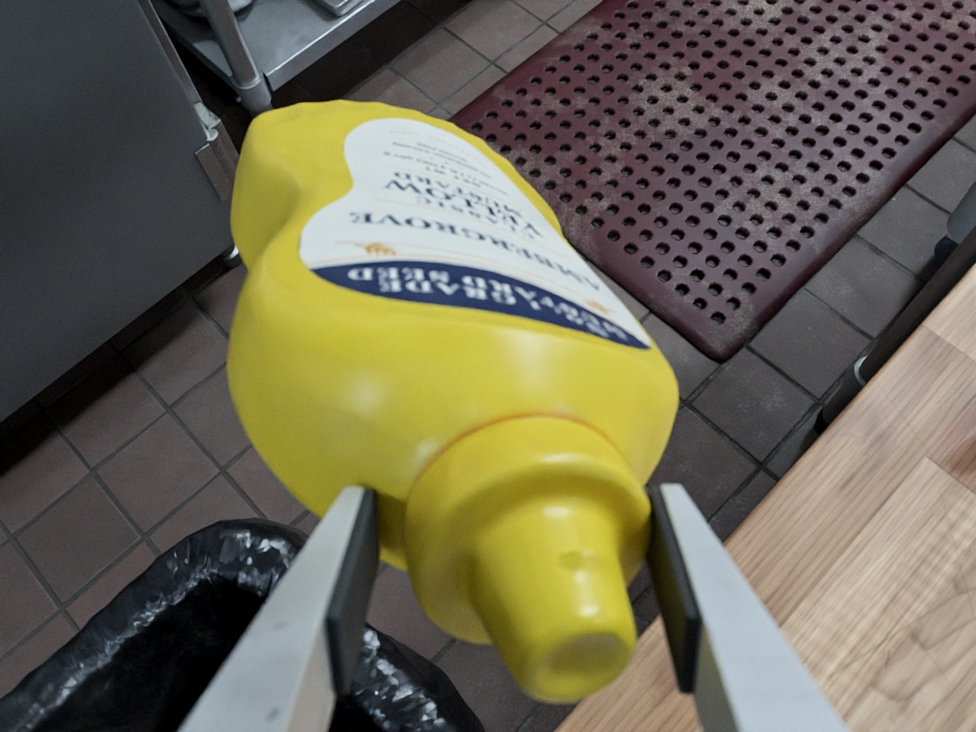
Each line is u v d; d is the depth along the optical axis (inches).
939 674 15.08
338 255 6.33
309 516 53.02
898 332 40.89
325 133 8.77
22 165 38.38
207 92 68.86
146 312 60.05
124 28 37.59
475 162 9.35
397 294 5.77
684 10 69.51
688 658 4.37
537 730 47.01
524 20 70.60
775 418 54.28
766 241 59.49
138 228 45.99
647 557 5.52
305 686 3.93
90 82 38.12
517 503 4.85
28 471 55.21
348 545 4.88
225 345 58.56
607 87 66.68
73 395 57.44
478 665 48.65
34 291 43.66
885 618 15.54
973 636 15.33
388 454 5.34
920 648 15.29
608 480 4.96
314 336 5.51
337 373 5.42
